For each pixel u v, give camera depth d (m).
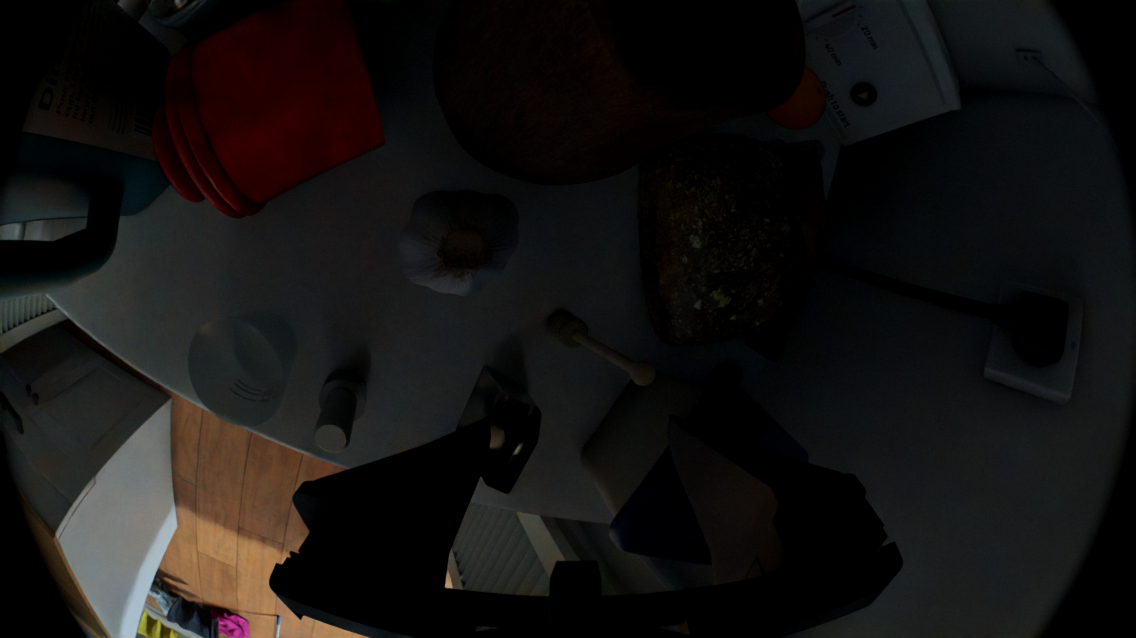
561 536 0.526
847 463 0.345
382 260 0.217
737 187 0.222
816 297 0.472
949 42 0.249
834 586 0.065
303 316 0.202
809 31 0.250
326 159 0.143
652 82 0.071
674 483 0.211
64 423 0.313
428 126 0.211
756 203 0.222
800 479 0.076
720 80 0.079
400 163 0.209
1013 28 0.125
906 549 0.235
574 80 0.088
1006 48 0.164
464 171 0.226
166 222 0.148
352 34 0.108
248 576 0.948
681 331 0.266
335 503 0.074
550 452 0.294
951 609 0.150
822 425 0.394
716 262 0.231
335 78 0.113
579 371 0.289
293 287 0.196
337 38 0.105
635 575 0.460
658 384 0.275
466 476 0.125
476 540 0.714
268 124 0.108
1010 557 0.121
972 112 0.285
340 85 0.116
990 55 0.201
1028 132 0.195
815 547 0.061
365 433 0.231
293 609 0.066
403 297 0.227
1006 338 0.204
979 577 0.143
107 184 0.083
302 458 1.013
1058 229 0.162
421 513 0.094
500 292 0.252
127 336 0.143
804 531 0.066
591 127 0.112
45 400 0.273
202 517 0.852
